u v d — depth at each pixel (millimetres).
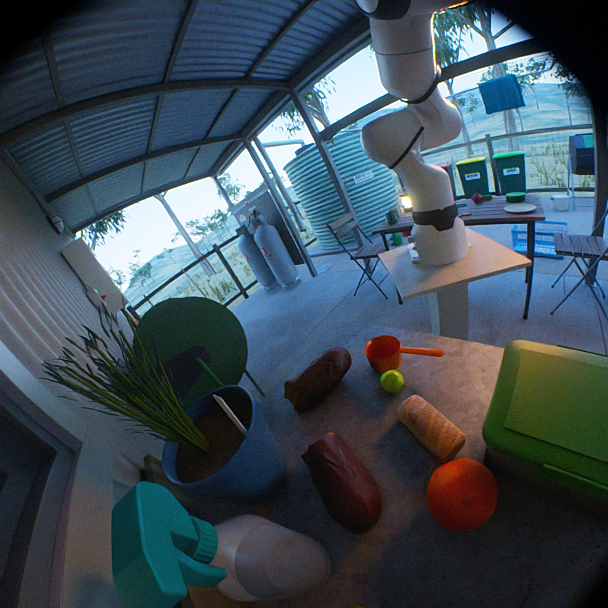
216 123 1806
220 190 3458
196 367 670
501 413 155
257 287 4512
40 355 308
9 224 426
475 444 219
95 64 518
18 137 567
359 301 2314
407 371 362
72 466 213
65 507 153
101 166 1534
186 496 348
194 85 1053
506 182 2040
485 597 102
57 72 411
